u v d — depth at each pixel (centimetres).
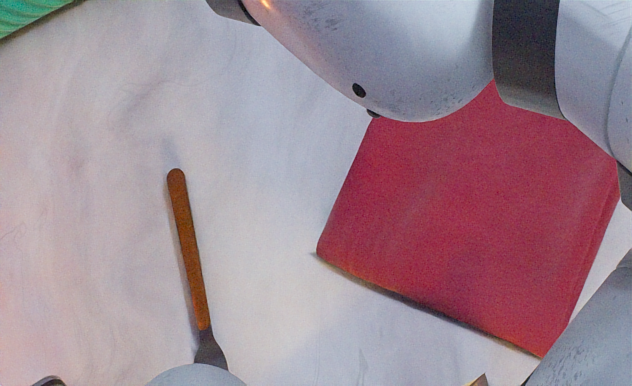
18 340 135.4
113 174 139.9
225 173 137.2
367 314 128.6
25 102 145.3
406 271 127.3
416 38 64.3
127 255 136.2
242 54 141.7
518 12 63.1
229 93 140.4
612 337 65.1
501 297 124.9
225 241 134.5
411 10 64.1
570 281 124.1
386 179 131.9
